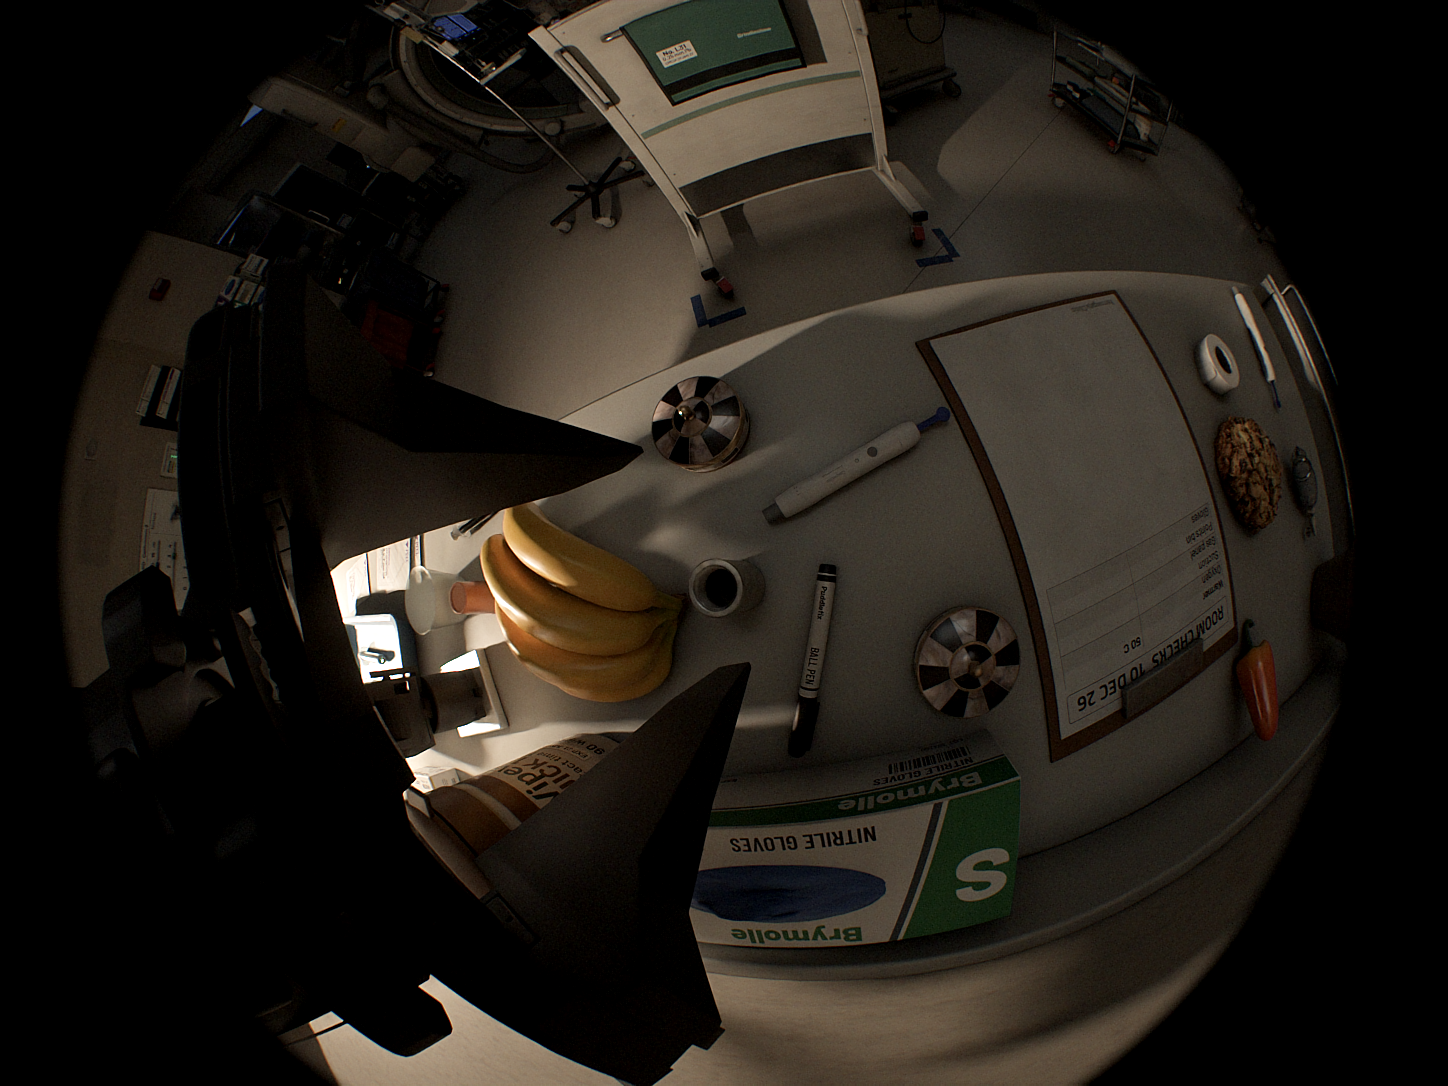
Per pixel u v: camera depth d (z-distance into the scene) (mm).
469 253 2058
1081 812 176
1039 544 209
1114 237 677
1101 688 182
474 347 1836
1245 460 100
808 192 1184
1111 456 185
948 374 235
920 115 965
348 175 2098
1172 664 149
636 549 322
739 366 297
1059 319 197
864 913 167
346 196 1913
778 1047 107
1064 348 198
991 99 777
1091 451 193
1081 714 187
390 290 1635
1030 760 202
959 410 234
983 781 160
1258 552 109
